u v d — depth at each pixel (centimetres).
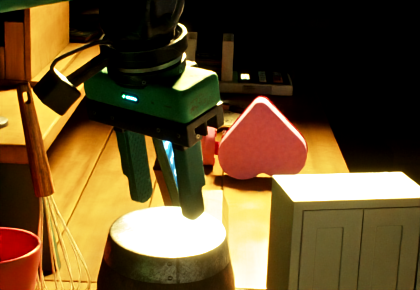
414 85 413.6
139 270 81.1
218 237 84.5
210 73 72.5
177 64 72.4
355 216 76.8
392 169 381.6
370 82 413.9
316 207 75.8
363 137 420.7
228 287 84.7
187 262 80.9
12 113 125.3
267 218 139.4
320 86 414.7
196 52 227.4
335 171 163.7
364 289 78.9
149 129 73.8
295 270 77.0
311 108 209.4
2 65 140.4
